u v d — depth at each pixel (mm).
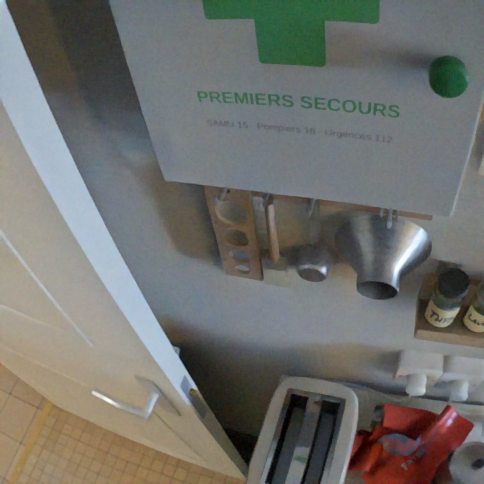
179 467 1570
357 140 300
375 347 747
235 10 250
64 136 564
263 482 609
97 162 586
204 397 1323
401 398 846
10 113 283
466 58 224
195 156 363
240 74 288
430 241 483
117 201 643
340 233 516
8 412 1789
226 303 780
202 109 322
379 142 295
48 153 331
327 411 741
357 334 729
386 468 719
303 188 353
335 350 799
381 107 273
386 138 290
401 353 723
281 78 281
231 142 339
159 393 722
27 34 441
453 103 250
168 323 935
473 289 521
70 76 476
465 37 214
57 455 1633
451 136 269
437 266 535
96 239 418
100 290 461
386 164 307
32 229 409
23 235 429
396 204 333
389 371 807
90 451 1641
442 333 519
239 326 837
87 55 445
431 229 490
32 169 325
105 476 1561
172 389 685
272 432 667
